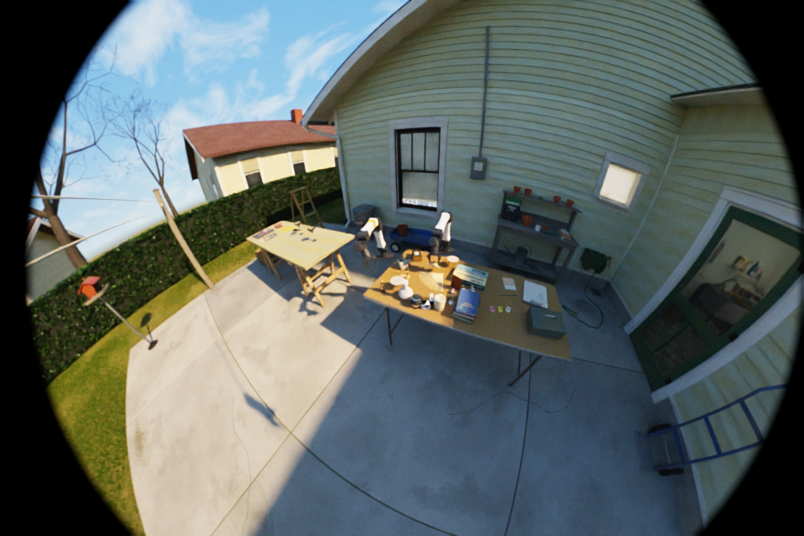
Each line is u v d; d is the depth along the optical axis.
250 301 2.040
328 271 2.697
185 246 1.614
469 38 1.261
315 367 1.420
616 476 0.430
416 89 1.958
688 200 0.719
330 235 2.075
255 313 1.872
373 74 1.974
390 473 0.771
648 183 1.203
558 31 0.794
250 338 1.553
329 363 1.475
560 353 0.811
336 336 1.740
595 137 1.347
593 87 1.017
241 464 0.580
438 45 1.441
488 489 0.646
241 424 0.824
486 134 2.016
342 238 1.993
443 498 0.629
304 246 1.855
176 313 1.581
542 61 1.123
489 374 1.405
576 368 1.294
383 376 1.417
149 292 1.612
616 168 1.424
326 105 2.425
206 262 2.894
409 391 1.309
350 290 2.348
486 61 1.369
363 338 1.750
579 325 1.731
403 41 1.521
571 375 1.248
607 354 1.325
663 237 1.104
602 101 1.054
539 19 0.787
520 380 1.315
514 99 1.574
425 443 0.956
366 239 1.141
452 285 1.324
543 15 0.734
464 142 2.208
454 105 1.933
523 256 2.405
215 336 1.459
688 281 0.731
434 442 0.960
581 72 0.982
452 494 0.647
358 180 3.342
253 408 0.967
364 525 0.468
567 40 0.818
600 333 1.574
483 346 1.660
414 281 1.390
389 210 3.463
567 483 0.541
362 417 1.102
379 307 2.114
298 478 0.639
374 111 2.390
